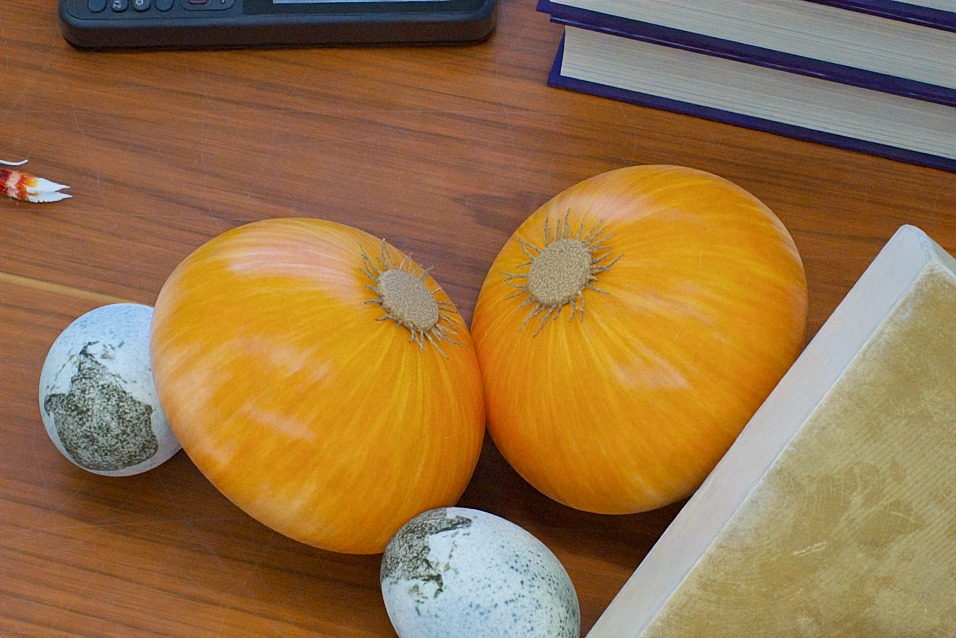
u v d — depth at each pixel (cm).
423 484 65.9
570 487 67.3
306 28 77.9
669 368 65.1
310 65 78.4
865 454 62.1
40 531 70.0
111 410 67.2
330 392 64.4
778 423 63.1
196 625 68.5
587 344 65.7
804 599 63.1
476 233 75.1
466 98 77.7
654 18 74.9
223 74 78.2
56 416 67.7
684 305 65.3
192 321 65.4
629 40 76.4
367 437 64.6
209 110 77.5
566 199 68.5
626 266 65.9
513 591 64.6
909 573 63.0
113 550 69.7
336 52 78.7
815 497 62.3
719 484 64.3
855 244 74.9
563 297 66.1
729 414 65.6
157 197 75.8
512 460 68.5
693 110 77.2
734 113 77.1
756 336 65.7
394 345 65.4
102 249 74.9
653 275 65.6
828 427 61.8
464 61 78.5
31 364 72.8
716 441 65.8
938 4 71.3
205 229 75.2
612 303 65.6
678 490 66.6
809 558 62.8
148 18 77.7
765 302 66.0
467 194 75.9
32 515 70.3
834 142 76.5
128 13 77.8
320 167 76.4
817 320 73.5
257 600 68.9
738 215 67.0
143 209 75.6
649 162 76.5
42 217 75.5
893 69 73.9
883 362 61.4
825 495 62.3
